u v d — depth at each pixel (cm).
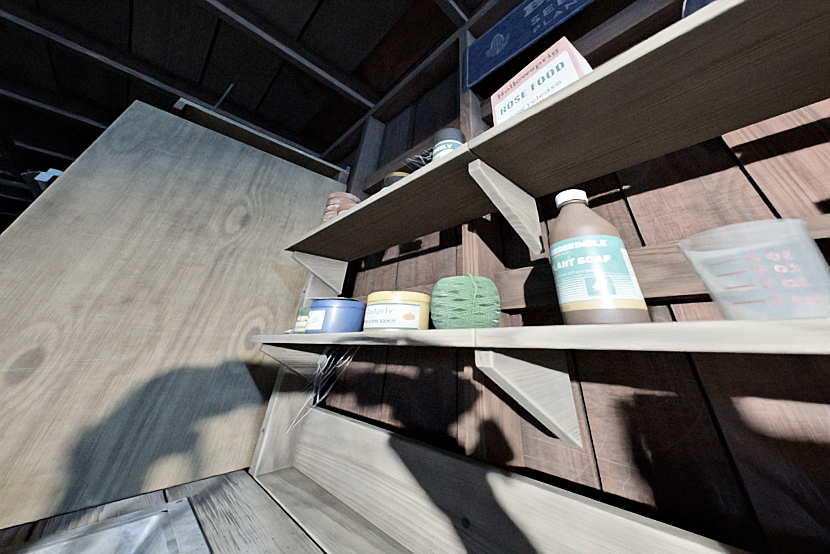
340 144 157.5
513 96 44.7
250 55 126.3
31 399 49.3
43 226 56.9
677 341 14.8
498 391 42.3
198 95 140.1
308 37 118.7
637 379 36.4
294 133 172.1
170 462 57.7
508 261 57.6
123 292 61.5
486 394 40.3
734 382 30.6
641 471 32.8
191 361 65.2
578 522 26.4
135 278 63.5
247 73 134.9
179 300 67.4
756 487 27.0
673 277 34.4
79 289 57.3
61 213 59.2
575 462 37.2
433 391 57.1
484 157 37.0
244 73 134.9
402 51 129.3
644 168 46.5
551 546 26.9
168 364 62.4
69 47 112.3
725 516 27.7
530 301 45.7
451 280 33.9
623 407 36.2
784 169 35.1
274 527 40.5
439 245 74.9
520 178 41.7
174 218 72.3
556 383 30.5
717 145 40.8
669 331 15.2
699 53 23.6
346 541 37.8
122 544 39.6
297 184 100.5
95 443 52.3
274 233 88.7
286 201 95.3
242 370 71.1
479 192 45.7
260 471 56.9
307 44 121.5
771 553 26.2
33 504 46.1
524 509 29.6
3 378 48.1
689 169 42.0
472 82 79.7
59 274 56.2
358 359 78.3
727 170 38.8
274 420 61.4
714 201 38.3
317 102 151.0
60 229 58.4
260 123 158.4
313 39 119.4
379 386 68.2
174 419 60.2
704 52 23.5
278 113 158.4
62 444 49.8
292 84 140.5
